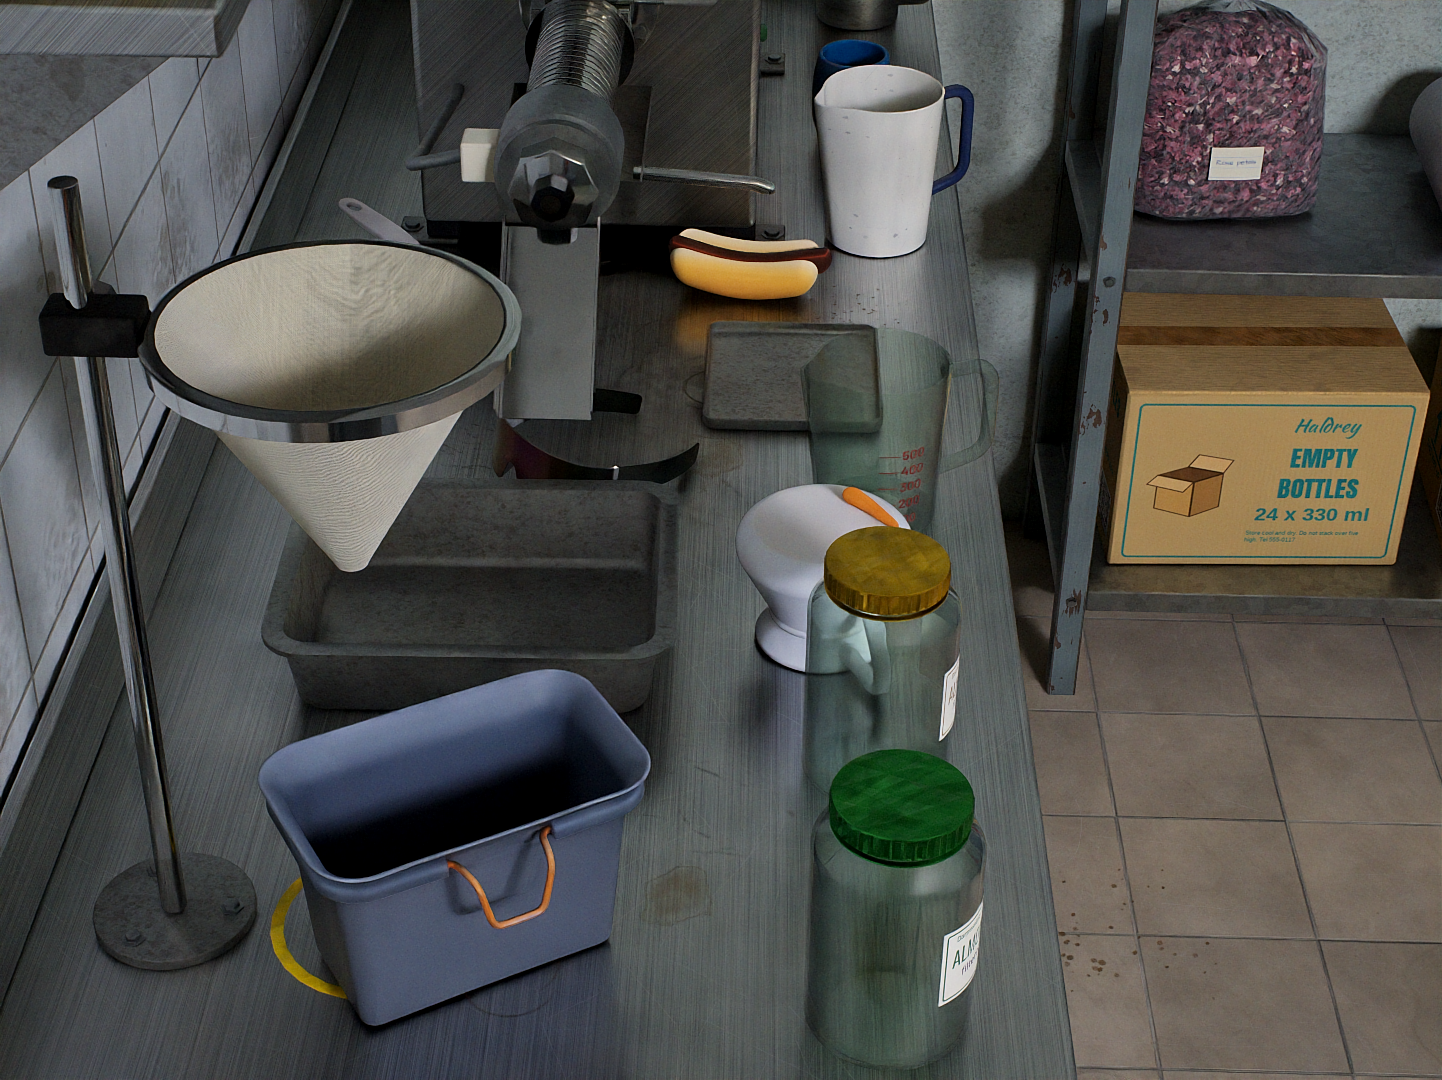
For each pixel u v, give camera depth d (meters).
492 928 1.402
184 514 1.839
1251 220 2.760
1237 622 3.124
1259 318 2.960
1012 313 3.138
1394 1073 2.464
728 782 1.594
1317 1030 2.513
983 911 1.493
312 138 2.328
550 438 1.957
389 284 1.319
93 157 1.628
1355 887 2.700
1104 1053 2.482
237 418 1.166
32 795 1.464
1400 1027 2.519
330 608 1.748
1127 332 2.925
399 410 1.171
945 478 1.913
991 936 1.474
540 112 1.763
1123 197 2.603
